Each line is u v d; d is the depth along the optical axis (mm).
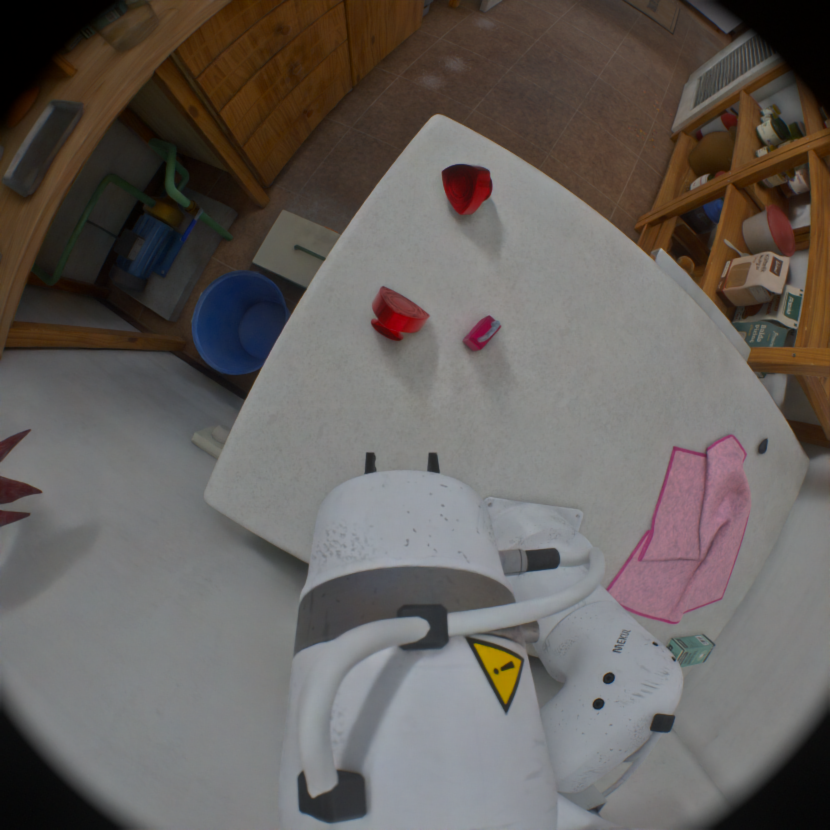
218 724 210
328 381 386
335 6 561
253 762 192
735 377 425
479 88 1117
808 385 395
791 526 484
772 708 289
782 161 460
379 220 369
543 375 402
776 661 351
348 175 1138
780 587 441
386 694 72
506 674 81
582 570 305
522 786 54
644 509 434
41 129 280
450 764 57
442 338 389
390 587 96
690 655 439
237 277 940
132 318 1133
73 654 168
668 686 153
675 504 436
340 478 399
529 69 1112
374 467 177
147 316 1138
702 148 972
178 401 794
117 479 413
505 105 1134
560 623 246
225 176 1098
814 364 345
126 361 781
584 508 426
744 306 687
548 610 90
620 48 1103
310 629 95
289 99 770
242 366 1032
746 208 689
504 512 410
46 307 670
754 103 642
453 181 344
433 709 68
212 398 965
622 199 1213
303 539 404
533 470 414
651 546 433
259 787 170
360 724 66
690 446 430
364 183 1146
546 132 1159
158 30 283
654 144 1187
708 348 416
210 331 1003
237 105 619
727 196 687
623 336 404
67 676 146
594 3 1044
